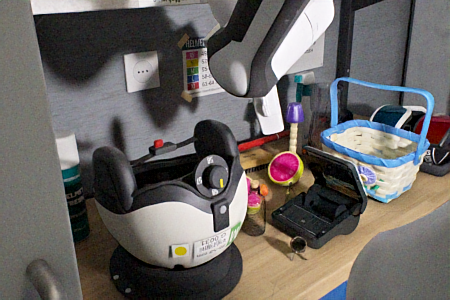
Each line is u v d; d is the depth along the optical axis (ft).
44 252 1.086
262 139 3.795
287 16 1.302
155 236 1.817
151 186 1.778
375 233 2.524
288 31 1.387
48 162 1.031
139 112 3.272
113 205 1.921
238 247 2.429
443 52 4.977
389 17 5.008
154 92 3.308
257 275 2.197
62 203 1.081
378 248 0.950
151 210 1.785
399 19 5.147
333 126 3.105
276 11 1.315
